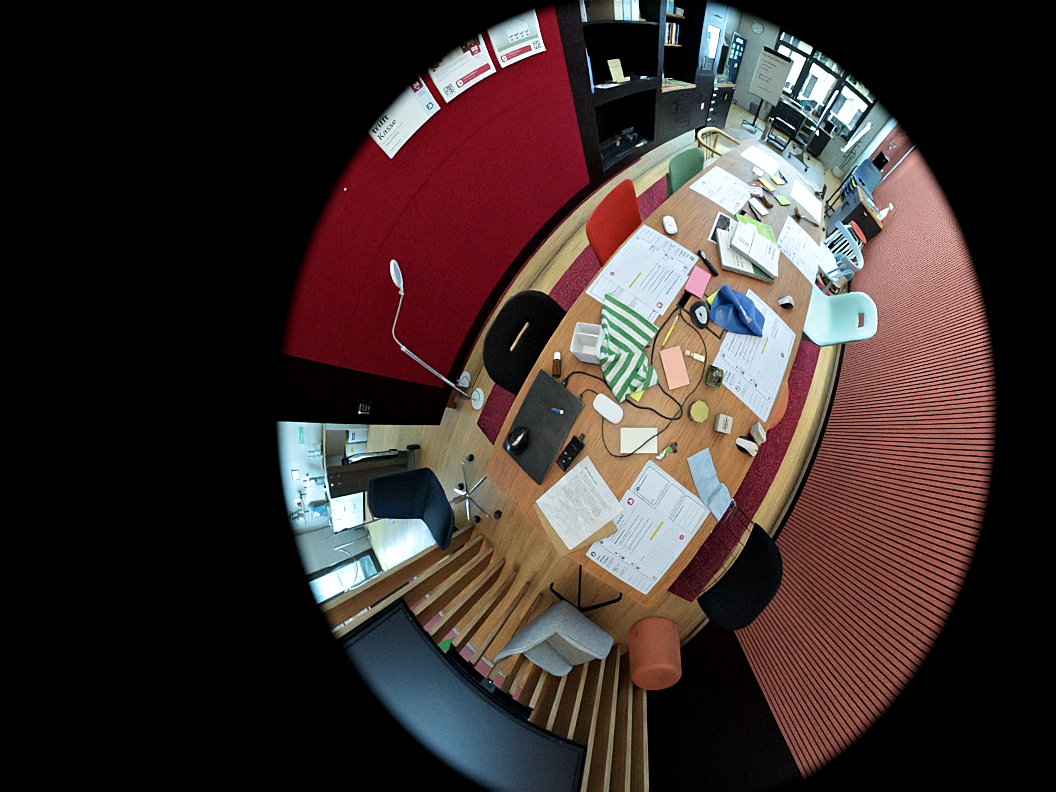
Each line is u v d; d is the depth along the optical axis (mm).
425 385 843
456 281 743
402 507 658
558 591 1308
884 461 546
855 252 756
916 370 409
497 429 1371
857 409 890
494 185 569
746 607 503
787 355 645
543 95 321
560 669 699
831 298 890
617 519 617
